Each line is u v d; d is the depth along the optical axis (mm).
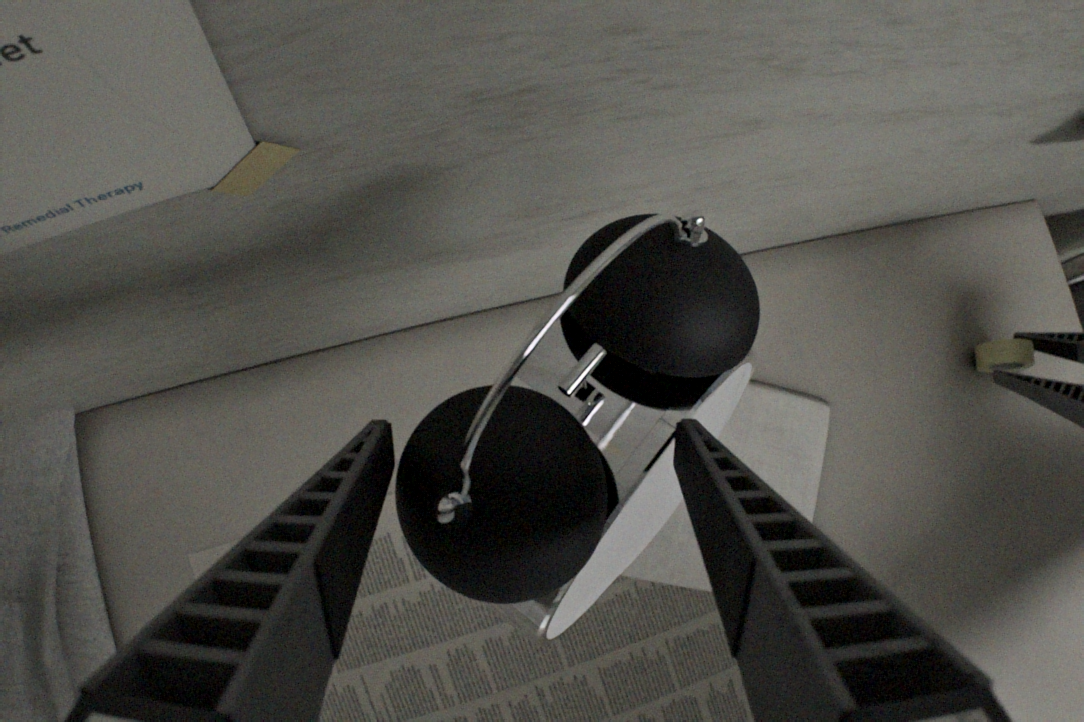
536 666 467
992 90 312
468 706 455
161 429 458
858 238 567
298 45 170
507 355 505
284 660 89
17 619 395
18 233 198
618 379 177
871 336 552
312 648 102
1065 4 228
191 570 444
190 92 169
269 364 479
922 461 539
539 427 153
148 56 147
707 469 140
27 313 265
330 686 444
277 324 404
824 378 538
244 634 89
